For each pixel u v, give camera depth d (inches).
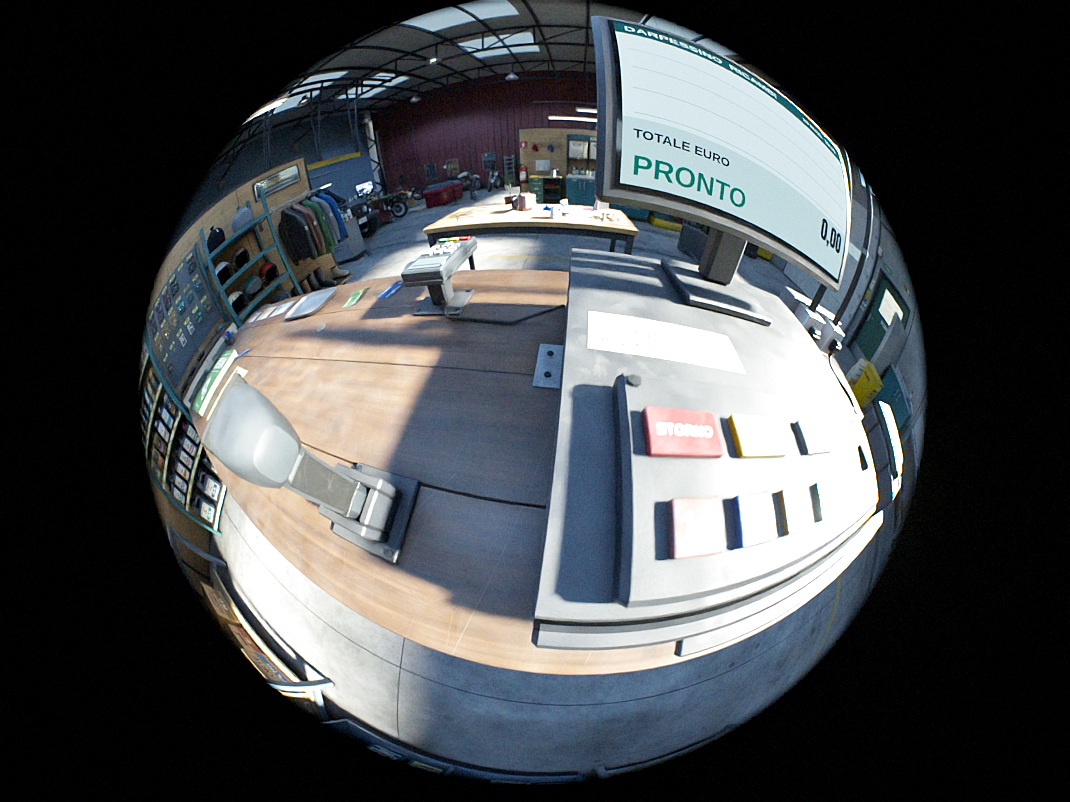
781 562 2.44
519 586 6.62
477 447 9.99
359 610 5.30
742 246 7.82
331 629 21.56
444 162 342.18
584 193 168.85
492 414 11.01
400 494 8.16
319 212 55.97
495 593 6.44
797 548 2.46
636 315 8.43
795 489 3.19
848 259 53.89
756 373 6.59
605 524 4.22
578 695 18.52
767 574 2.44
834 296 85.27
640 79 2.80
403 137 284.33
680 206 6.08
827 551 2.28
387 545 6.99
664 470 4.14
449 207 247.30
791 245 5.21
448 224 60.50
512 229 59.76
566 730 11.90
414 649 23.66
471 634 5.41
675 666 19.37
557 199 193.78
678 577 2.88
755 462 3.98
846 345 80.45
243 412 2.95
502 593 6.45
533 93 217.10
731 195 5.08
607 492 4.62
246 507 6.62
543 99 227.61
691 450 4.14
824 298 98.81
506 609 6.08
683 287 9.30
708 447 4.15
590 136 136.85
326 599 26.03
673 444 4.26
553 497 4.61
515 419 10.83
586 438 5.42
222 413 2.93
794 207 3.99
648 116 3.98
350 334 15.71
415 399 11.62
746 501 3.33
